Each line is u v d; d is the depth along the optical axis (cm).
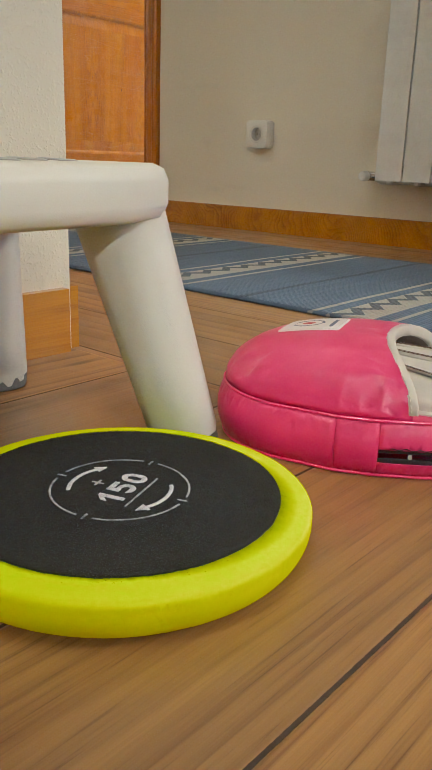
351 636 36.1
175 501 43.0
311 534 45.9
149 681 32.6
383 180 192.5
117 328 53.9
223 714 30.8
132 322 52.7
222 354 87.4
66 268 85.0
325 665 34.0
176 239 203.2
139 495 43.4
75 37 341.0
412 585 40.7
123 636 34.6
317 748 29.2
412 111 183.5
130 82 371.0
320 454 55.0
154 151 259.8
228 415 59.8
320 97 214.3
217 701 31.5
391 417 53.3
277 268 154.5
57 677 32.7
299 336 60.3
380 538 45.7
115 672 33.1
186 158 253.4
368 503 50.3
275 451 57.1
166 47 249.1
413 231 202.6
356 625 37.0
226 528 39.9
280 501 43.3
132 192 47.4
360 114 207.1
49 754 28.5
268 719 30.6
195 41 240.4
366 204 211.7
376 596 39.5
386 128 189.0
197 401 55.8
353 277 145.6
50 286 83.9
